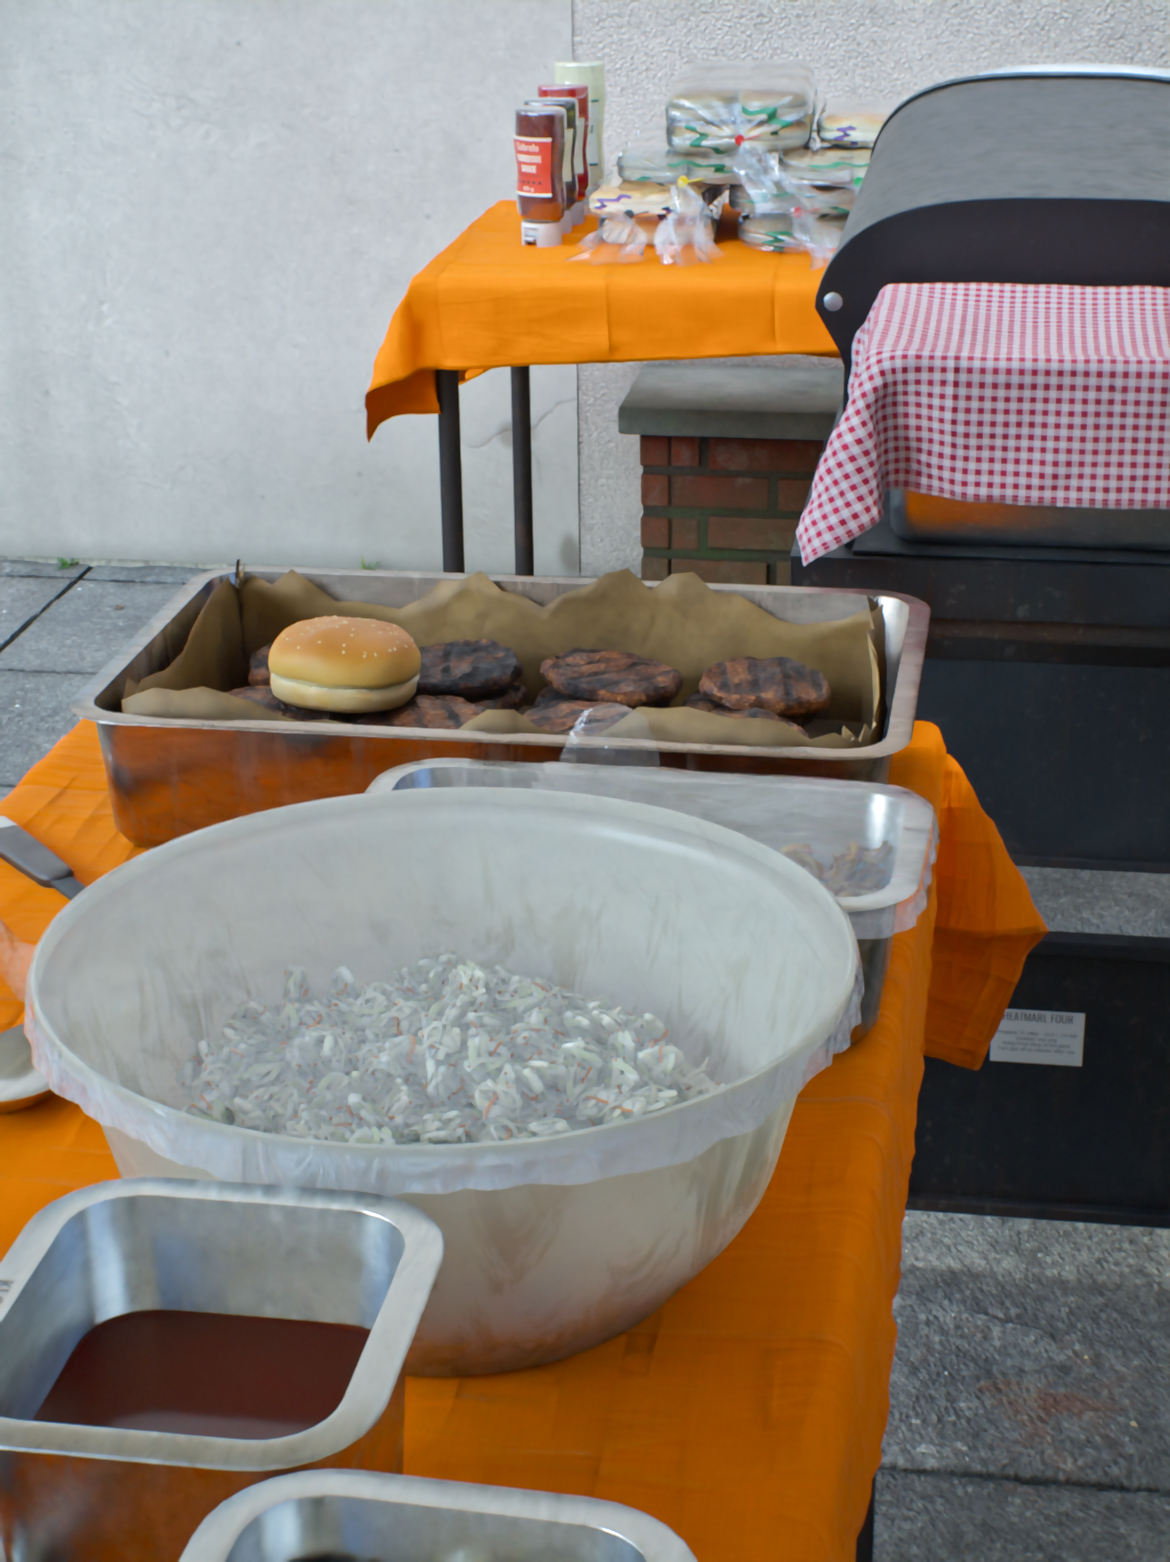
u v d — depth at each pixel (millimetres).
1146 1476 2288
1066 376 1958
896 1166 1394
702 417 4188
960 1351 2463
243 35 4378
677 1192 1105
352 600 1918
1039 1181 2538
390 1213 1008
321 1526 853
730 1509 1074
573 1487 1090
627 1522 835
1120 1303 2534
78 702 1674
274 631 1923
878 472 1996
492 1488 852
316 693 1713
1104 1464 2304
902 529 2050
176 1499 891
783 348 3525
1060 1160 2526
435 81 4357
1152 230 2201
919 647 1751
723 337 3533
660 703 1791
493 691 1793
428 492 4627
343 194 4452
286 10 4352
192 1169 1093
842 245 2252
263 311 4551
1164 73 3861
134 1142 1119
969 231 2225
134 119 4461
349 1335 1022
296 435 4626
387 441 4604
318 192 4458
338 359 4562
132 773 1671
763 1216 1282
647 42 4282
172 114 4447
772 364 4448
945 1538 2213
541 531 4621
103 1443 876
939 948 2017
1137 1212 2525
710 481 4264
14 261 4588
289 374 4586
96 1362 1007
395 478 4627
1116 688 3207
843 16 4219
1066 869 3471
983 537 2039
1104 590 2014
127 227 4533
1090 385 1957
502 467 4589
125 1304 1035
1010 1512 2244
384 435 4601
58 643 4363
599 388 4511
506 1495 848
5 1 4420
